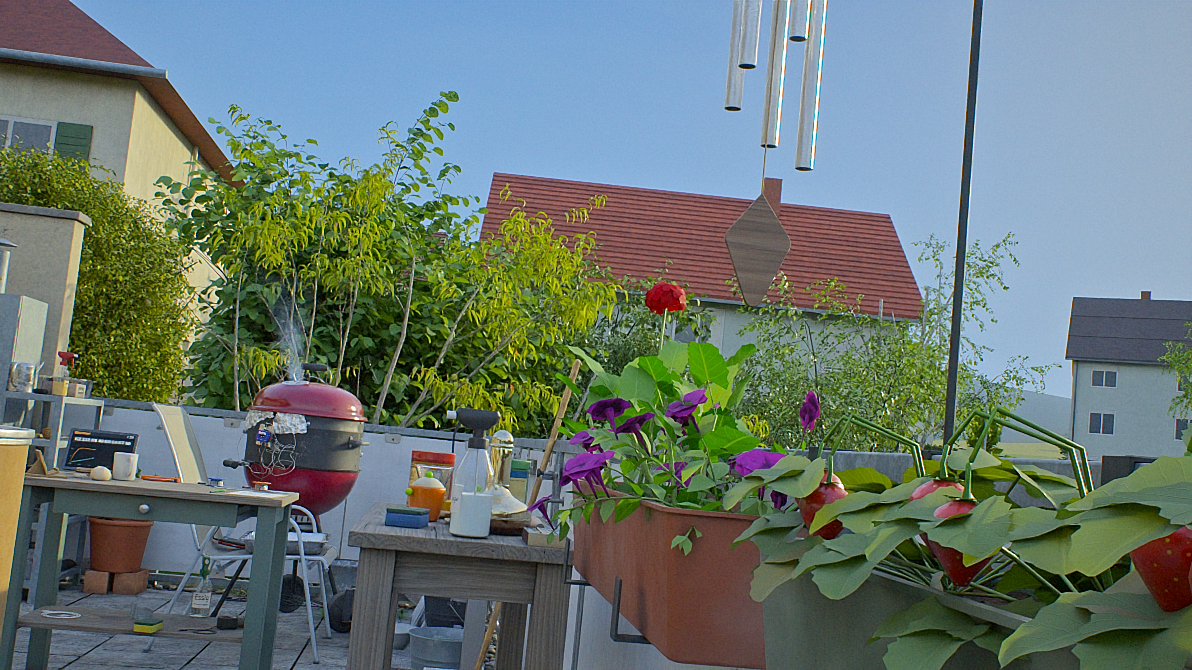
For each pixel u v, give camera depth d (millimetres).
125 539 6188
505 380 13135
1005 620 439
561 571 2015
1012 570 634
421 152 11944
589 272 29041
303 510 5544
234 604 6242
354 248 11934
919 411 18147
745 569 1111
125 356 7790
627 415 1343
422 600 5979
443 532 2102
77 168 8183
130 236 8156
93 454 4355
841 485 719
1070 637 371
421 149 12089
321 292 11772
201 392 11215
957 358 1009
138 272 8100
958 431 550
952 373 1007
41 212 6637
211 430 6693
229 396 11056
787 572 630
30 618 4006
